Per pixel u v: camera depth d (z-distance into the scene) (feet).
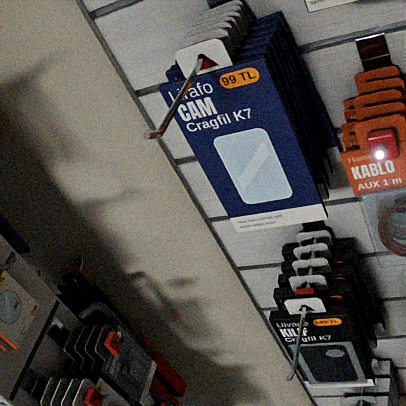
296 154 1.478
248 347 3.034
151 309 2.996
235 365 3.232
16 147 2.322
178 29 1.644
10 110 2.169
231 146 1.513
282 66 1.459
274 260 2.319
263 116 1.415
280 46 1.467
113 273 2.831
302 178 1.534
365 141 1.372
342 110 1.702
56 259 2.884
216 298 2.753
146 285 2.831
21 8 1.796
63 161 2.308
